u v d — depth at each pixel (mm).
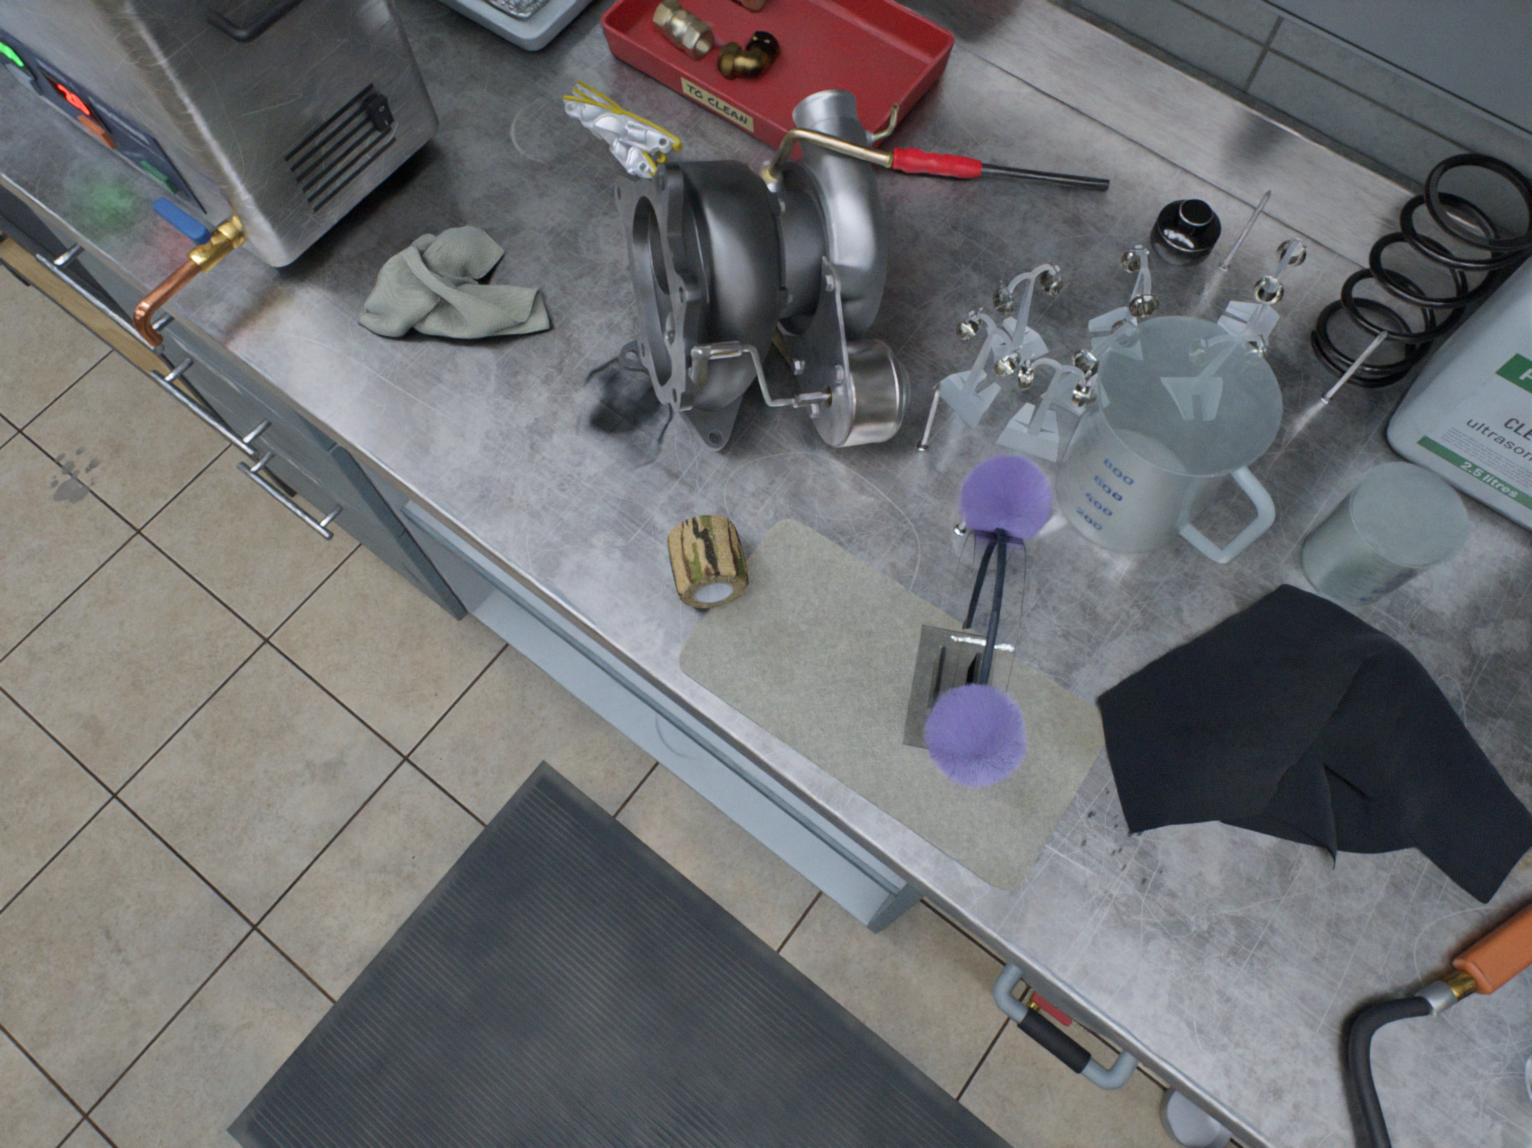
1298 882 706
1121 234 895
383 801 1609
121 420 1850
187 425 1845
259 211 817
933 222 901
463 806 1607
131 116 789
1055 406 836
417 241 875
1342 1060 667
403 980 1516
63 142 941
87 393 1870
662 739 1511
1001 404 837
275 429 1236
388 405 842
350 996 1509
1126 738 738
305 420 1057
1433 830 712
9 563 1755
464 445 829
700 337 720
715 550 739
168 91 707
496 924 1540
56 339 1911
